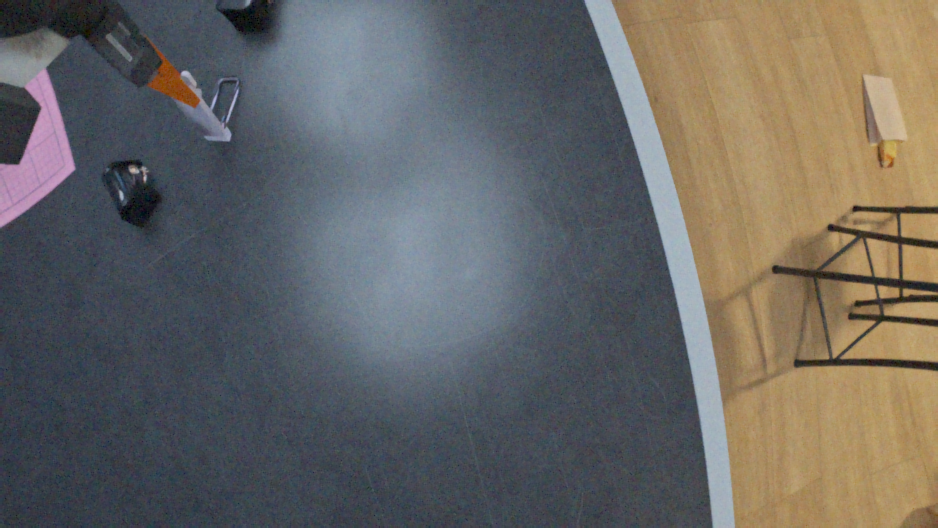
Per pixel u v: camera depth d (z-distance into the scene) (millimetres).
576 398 461
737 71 1330
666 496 457
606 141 469
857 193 1319
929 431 1290
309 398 461
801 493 1284
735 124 1325
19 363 460
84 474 456
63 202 468
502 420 460
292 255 465
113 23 232
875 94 1312
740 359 1302
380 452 459
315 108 470
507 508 457
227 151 469
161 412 459
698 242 1313
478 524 457
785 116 1326
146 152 469
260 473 458
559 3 474
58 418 458
